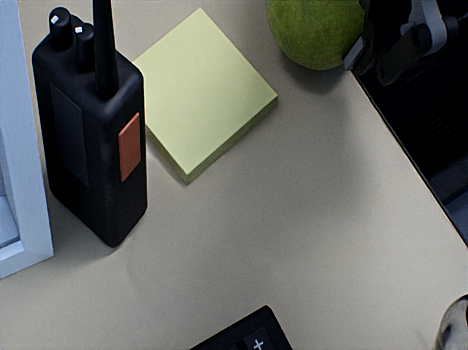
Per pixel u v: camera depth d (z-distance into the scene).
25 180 0.598
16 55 0.529
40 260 0.658
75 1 0.747
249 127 0.704
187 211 0.679
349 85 0.727
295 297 0.656
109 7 0.531
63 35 0.579
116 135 0.588
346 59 0.680
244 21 0.746
